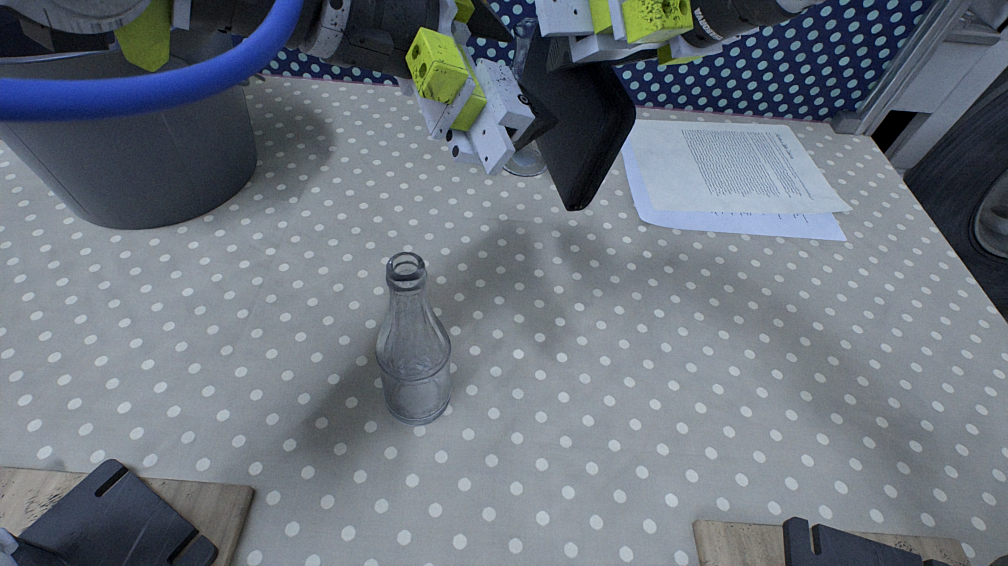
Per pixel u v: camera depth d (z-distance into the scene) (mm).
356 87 830
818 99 814
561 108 383
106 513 387
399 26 270
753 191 717
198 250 589
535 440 468
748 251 642
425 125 774
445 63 252
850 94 804
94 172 524
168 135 528
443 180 694
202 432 454
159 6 222
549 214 663
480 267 598
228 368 495
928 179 1223
